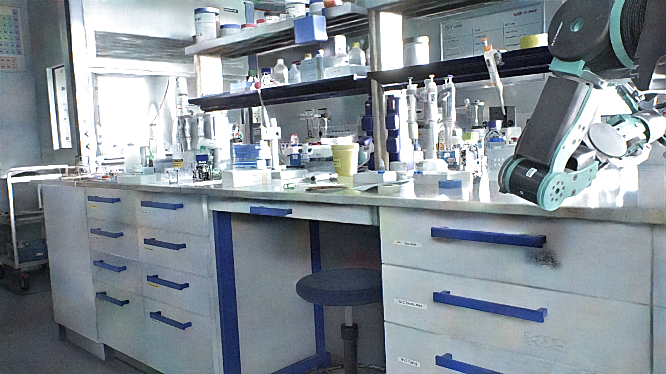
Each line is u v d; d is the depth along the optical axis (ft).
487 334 4.044
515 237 3.678
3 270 15.250
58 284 9.937
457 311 4.202
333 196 4.803
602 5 2.392
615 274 3.393
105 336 8.739
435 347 4.375
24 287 13.877
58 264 9.841
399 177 5.519
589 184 2.760
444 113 6.347
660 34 2.145
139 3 15.334
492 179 5.323
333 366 6.473
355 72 7.250
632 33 2.263
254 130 7.557
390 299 4.645
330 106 19.466
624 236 3.337
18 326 11.107
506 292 3.907
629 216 3.185
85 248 8.946
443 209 4.048
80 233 9.028
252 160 8.172
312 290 5.532
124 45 15.074
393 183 5.015
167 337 7.357
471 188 4.698
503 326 3.949
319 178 6.407
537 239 3.574
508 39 14.710
